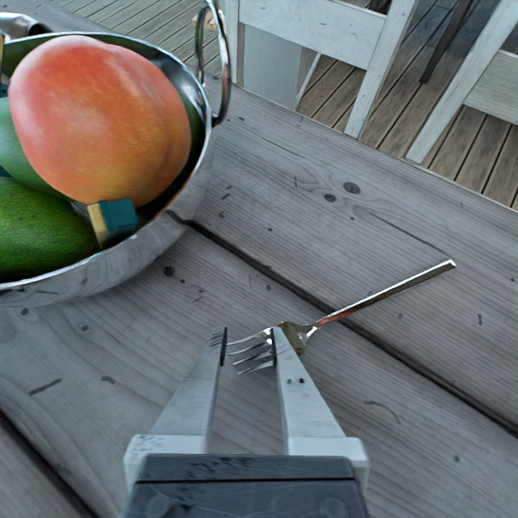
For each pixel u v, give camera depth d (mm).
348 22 589
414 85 1563
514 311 227
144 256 185
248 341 219
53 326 224
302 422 128
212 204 273
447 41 1389
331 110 1475
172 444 114
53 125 122
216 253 252
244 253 251
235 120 325
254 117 327
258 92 1392
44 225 190
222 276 242
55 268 205
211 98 342
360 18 573
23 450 188
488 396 201
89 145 126
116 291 237
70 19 420
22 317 227
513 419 195
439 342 217
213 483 89
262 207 272
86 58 121
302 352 212
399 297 233
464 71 542
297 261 247
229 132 316
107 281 181
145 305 231
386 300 232
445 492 178
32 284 154
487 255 249
